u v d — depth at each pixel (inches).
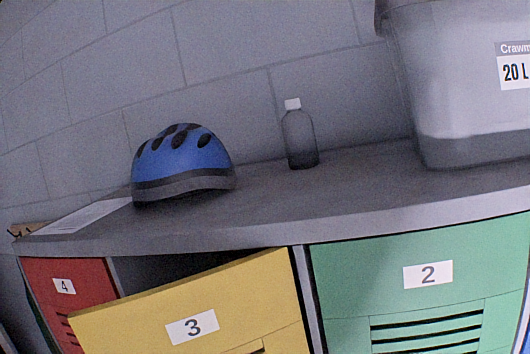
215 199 22.73
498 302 13.92
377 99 29.94
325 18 29.31
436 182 16.04
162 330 14.08
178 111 35.09
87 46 36.16
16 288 53.72
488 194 12.97
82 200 41.70
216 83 33.35
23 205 46.06
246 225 16.27
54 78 38.56
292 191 20.56
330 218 15.03
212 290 14.84
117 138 37.87
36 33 37.94
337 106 31.01
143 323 13.72
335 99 30.90
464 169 16.91
